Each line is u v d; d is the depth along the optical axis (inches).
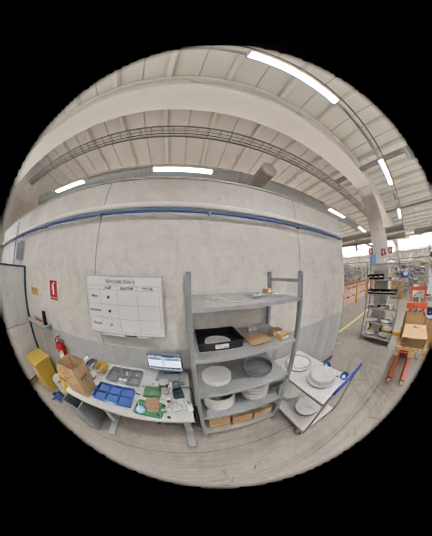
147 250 46.85
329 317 71.36
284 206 64.39
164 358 39.53
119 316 41.81
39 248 27.17
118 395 21.34
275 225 61.72
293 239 64.30
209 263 52.64
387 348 40.98
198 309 31.01
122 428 17.34
